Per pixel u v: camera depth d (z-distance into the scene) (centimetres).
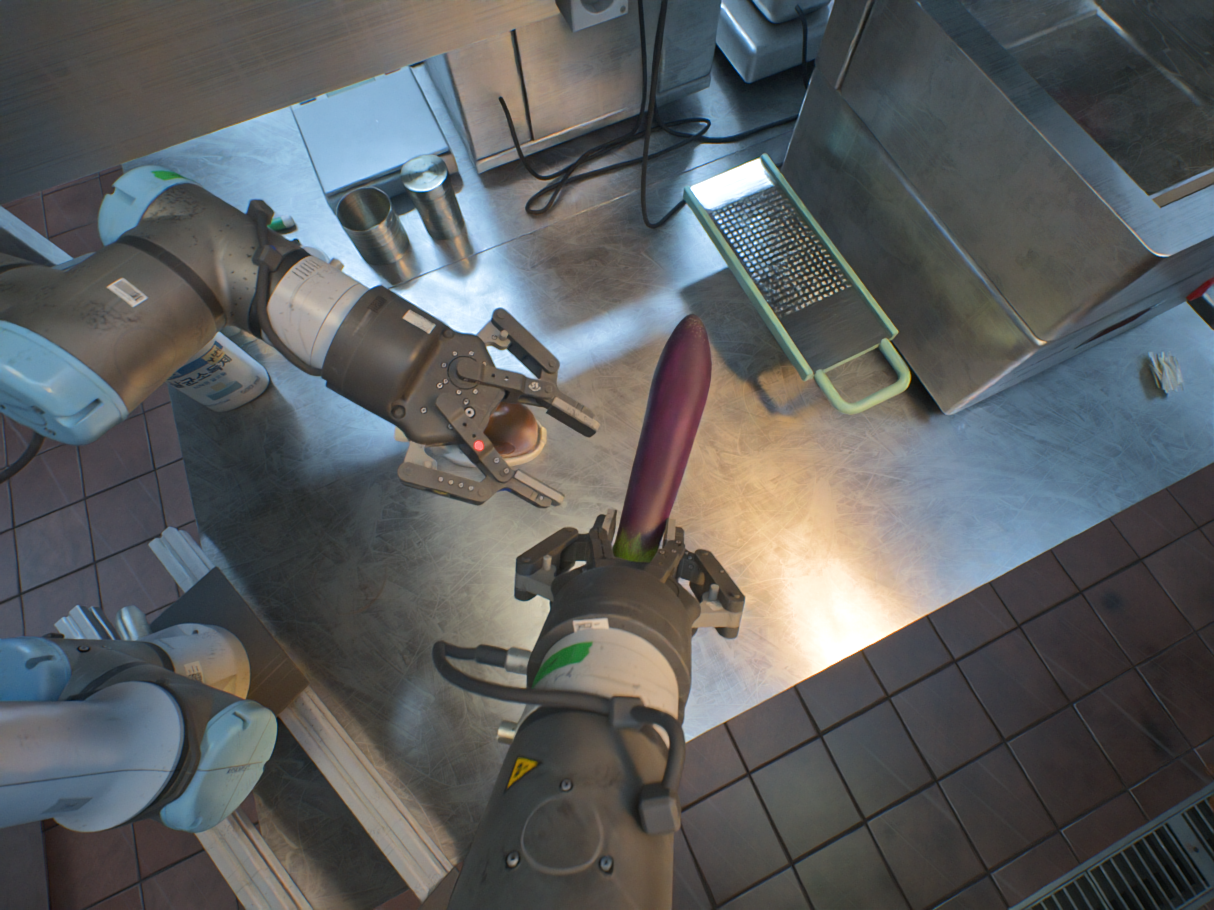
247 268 31.6
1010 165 49.1
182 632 58.9
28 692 40.2
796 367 64.2
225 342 67.0
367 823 55.6
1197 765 133.0
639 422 72.3
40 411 25.7
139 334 27.9
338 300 33.0
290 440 72.4
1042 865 127.2
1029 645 142.4
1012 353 56.6
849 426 71.5
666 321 77.1
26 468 163.7
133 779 35.9
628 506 39.9
